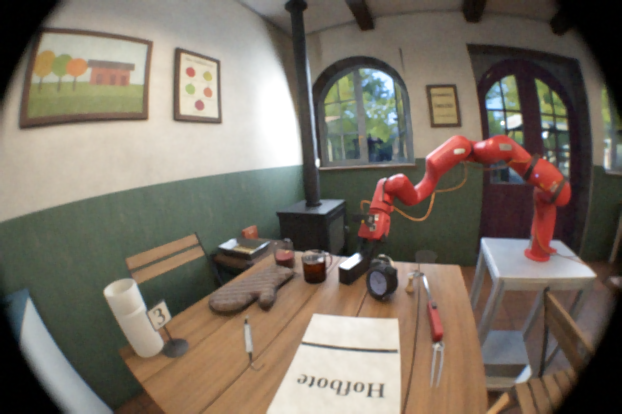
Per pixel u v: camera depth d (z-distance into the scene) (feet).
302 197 7.928
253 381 1.013
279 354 1.250
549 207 1.485
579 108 3.025
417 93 5.652
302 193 7.924
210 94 4.004
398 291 1.840
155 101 2.962
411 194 2.342
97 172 2.192
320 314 1.667
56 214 1.588
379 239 2.359
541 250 1.558
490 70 4.825
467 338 1.073
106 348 1.941
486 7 3.363
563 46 2.352
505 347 1.951
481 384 0.680
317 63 6.827
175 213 3.529
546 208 1.507
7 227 0.834
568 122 3.589
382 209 2.422
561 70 3.113
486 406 0.527
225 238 4.663
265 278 2.171
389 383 0.907
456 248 6.057
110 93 2.133
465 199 5.666
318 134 8.367
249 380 1.018
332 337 1.371
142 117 2.737
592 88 2.119
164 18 2.606
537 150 4.621
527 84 4.206
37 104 1.067
